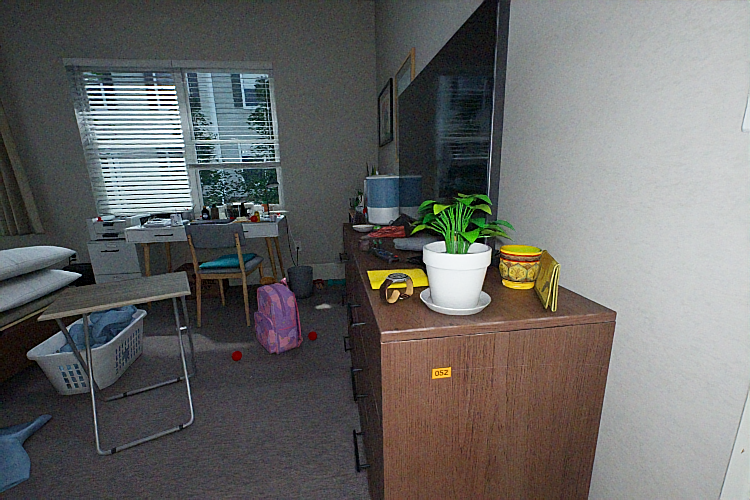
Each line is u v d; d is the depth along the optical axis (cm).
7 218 300.6
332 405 167.2
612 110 63.2
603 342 63.5
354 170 350.5
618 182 62.7
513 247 80.6
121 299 138.2
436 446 63.7
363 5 316.5
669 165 53.2
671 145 52.8
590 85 68.0
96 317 210.4
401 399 60.2
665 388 56.0
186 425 154.2
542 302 66.2
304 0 308.9
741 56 43.4
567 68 74.1
